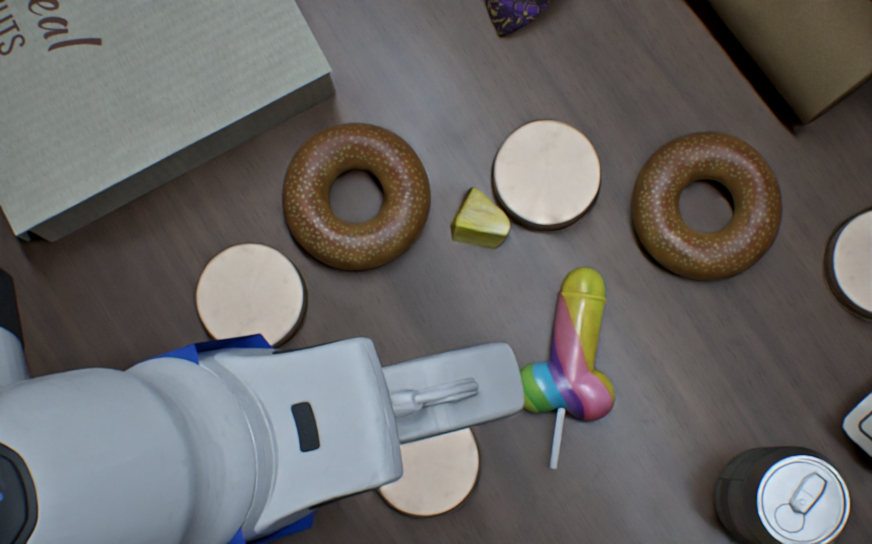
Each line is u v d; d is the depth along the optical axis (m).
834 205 0.985
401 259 0.985
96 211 0.974
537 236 0.986
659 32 1.003
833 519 0.840
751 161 0.954
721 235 0.955
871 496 0.958
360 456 0.583
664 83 0.998
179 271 0.987
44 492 0.488
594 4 1.007
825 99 0.924
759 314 0.976
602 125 0.995
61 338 0.982
